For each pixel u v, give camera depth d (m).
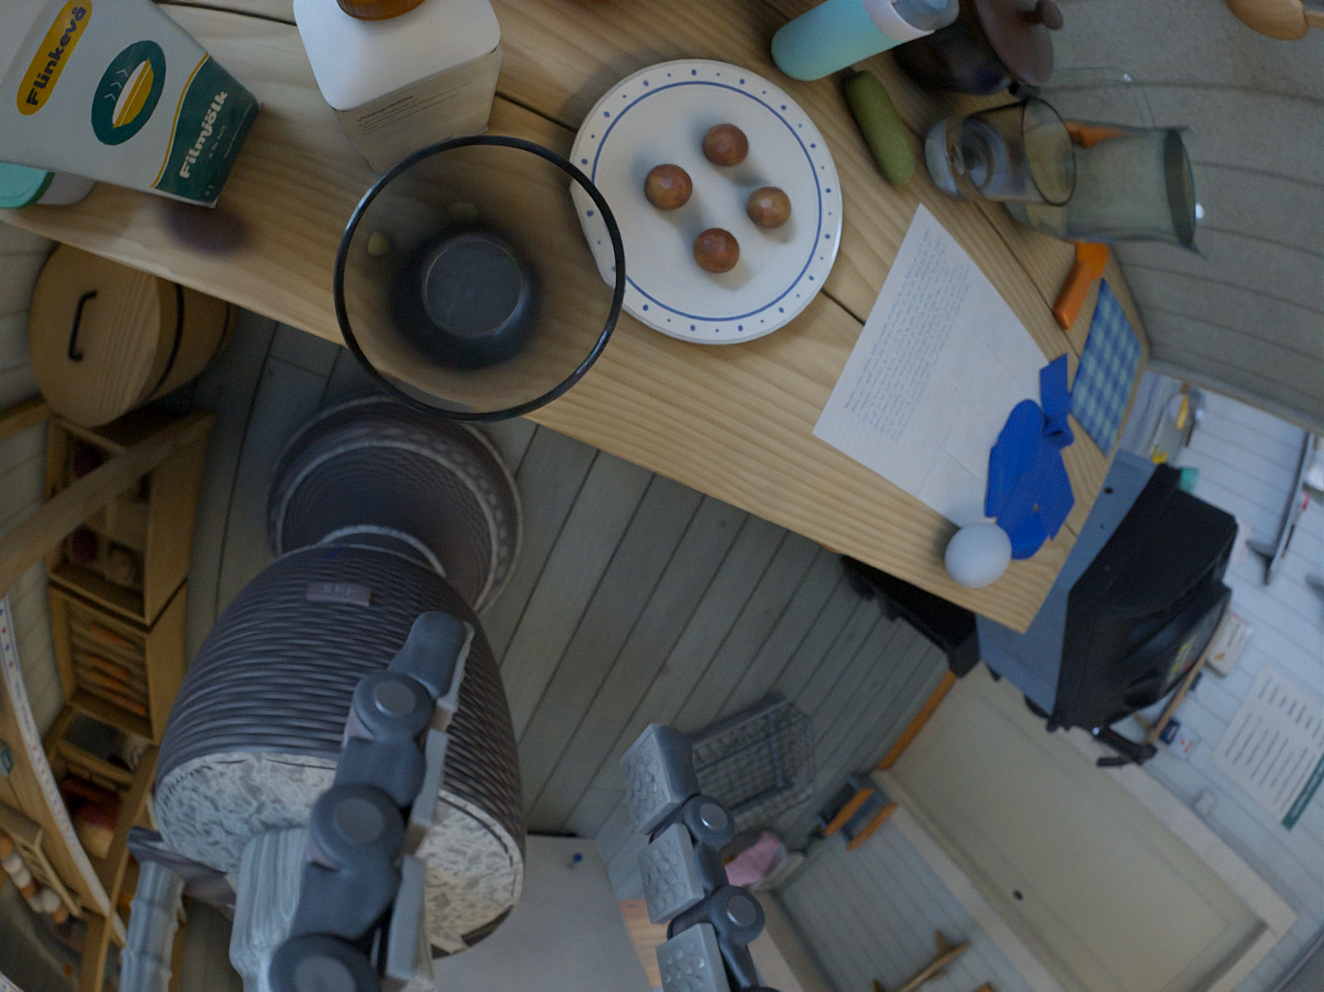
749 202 0.278
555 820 1.622
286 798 0.278
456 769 0.344
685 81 0.241
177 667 0.927
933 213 0.341
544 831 1.630
